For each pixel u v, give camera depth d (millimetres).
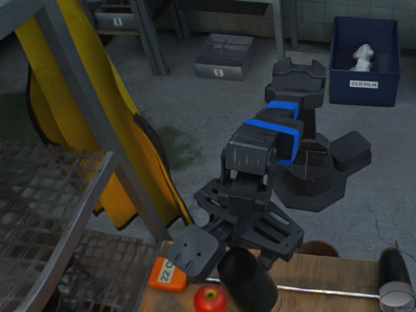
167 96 2386
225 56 2508
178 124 2231
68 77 666
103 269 1005
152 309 841
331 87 2308
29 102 863
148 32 2282
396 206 1917
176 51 2700
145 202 956
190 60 2637
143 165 1019
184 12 2675
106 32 2323
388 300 842
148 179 1058
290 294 884
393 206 1917
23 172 758
